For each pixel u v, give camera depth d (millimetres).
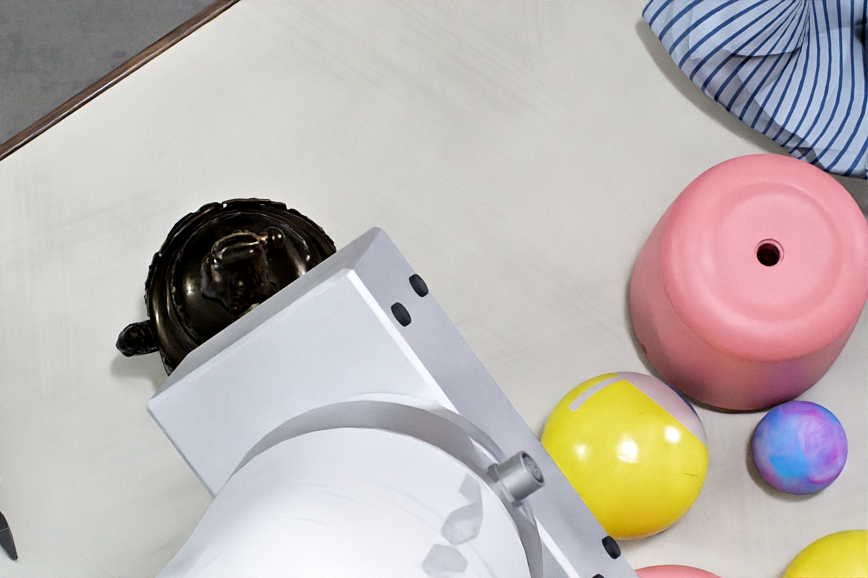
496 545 553
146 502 996
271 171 1026
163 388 622
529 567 576
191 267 919
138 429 1002
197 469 620
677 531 998
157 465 999
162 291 951
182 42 1037
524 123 1033
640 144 1032
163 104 1031
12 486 996
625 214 1025
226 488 567
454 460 571
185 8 1816
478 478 572
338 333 605
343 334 605
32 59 1806
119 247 1018
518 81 1037
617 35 1042
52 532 992
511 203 1025
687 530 998
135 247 1018
